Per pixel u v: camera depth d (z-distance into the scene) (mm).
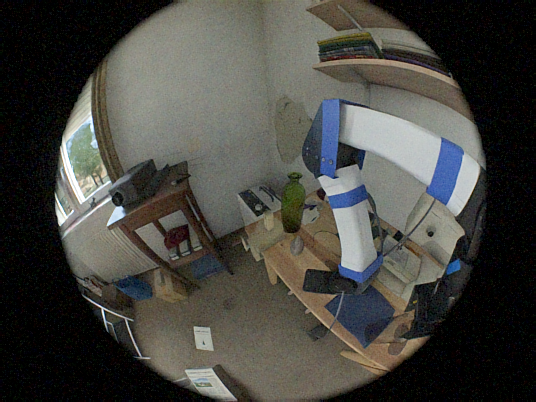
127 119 351
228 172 970
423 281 126
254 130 922
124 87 221
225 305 712
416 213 168
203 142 751
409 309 73
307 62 437
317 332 483
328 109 135
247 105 787
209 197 968
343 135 143
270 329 564
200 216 870
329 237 415
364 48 127
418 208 167
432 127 158
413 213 189
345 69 231
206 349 353
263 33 467
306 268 331
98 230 357
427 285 59
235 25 340
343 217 196
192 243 663
